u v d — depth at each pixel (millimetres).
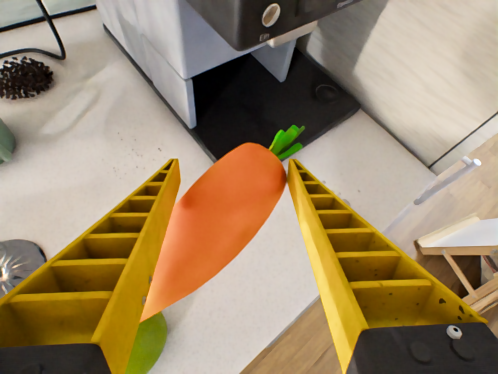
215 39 305
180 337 292
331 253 85
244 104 432
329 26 463
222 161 143
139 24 341
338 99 465
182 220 127
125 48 441
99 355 59
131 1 323
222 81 449
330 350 1108
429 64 374
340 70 491
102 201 348
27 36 460
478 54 328
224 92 439
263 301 319
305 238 114
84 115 403
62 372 54
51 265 78
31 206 334
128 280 76
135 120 411
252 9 187
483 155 1716
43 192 344
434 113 402
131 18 349
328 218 106
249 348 295
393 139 461
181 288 125
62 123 392
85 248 89
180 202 135
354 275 89
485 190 1590
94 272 80
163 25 286
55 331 74
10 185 342
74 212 337
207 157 398
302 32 277
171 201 127
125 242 90
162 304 126
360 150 441
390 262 87
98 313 72
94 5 509
